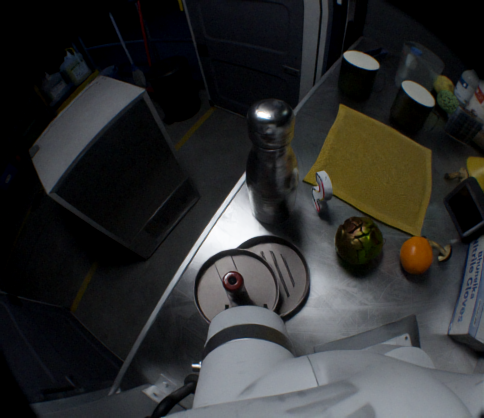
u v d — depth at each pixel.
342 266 0.380
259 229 0.403
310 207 0.409
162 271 1.389
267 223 0.393
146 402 0.276
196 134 1.653
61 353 0.802
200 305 0.345
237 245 0.398
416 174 0.414
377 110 0.470
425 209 0.393
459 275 0.359
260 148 0.243
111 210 0.930
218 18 0.874
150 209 1.161
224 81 1.380
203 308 0.344
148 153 0.919
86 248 1.462
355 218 0.338
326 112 0.469
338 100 0.480
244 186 0.426
